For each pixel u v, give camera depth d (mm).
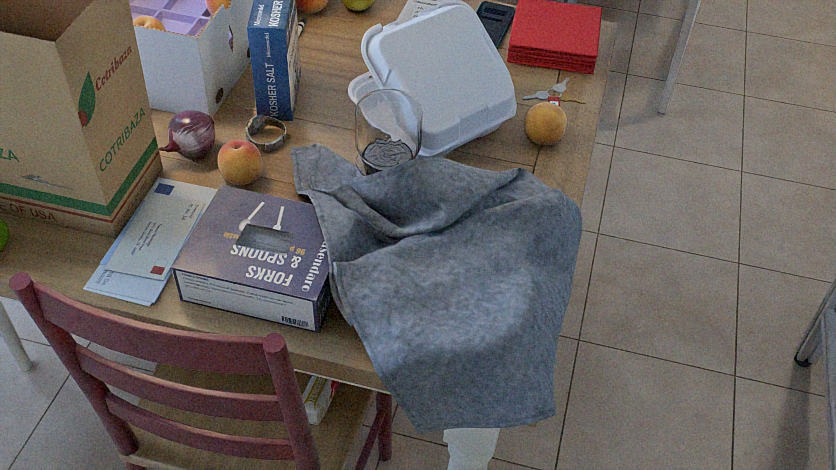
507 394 1216
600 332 2272
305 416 1207
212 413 1215
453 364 1211
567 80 1713
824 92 2978
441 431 2063
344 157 1548
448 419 1270
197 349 1071
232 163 1443
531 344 1242
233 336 1061
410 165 1334
